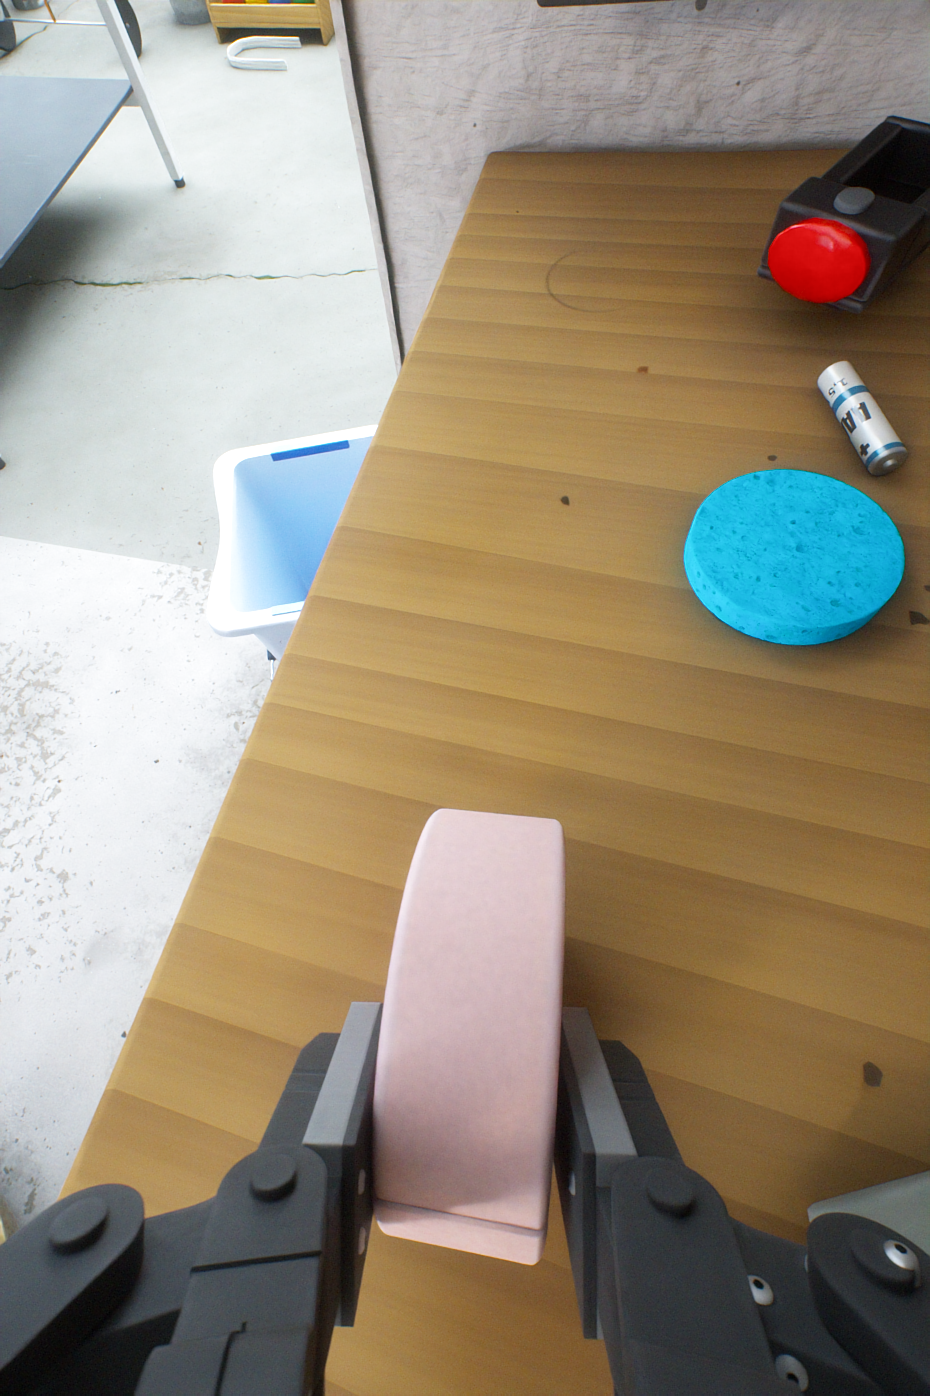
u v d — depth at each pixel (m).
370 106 0.325
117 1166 0.144
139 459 1.475
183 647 1.229
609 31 0.282
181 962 0.161
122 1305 0.065
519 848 0.107
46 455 1.511
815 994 0.145
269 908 0.165
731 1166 0.133
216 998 0.157
